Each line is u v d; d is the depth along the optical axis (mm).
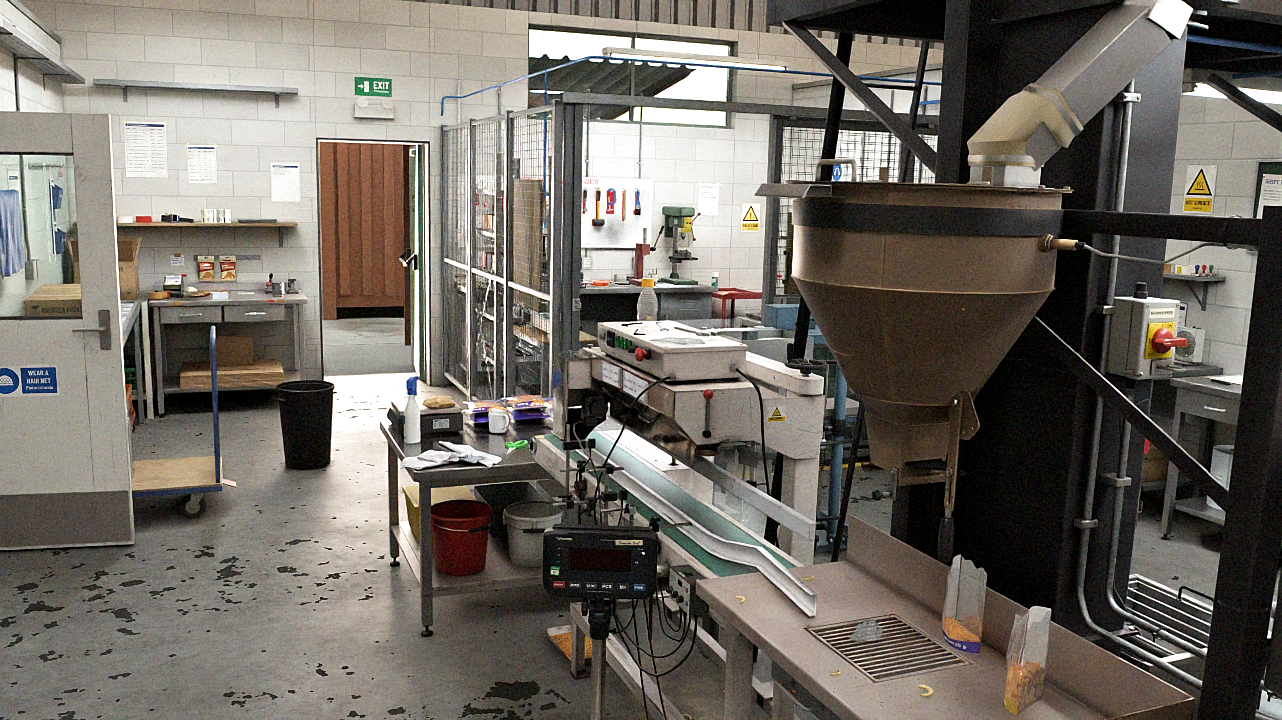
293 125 8212
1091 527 2057
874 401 1944
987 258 1728
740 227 9860
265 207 8235
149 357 7435
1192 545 5331
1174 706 1614
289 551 4927
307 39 8142
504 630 4128
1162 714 1606
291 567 4725
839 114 3225
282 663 3783
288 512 5501
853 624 2190
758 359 3237
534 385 8717
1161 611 2585
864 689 1898
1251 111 3299
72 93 7586
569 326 5946
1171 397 5948
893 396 1897
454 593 4063
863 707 1830
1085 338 1996
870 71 10112
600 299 9388
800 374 2994
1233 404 4985
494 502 4921
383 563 4811
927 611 2260
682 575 2608
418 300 9070
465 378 9093
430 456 4032
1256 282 1511
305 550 4947
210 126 7983
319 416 6280
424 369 9113
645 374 3014
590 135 9152
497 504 4927
